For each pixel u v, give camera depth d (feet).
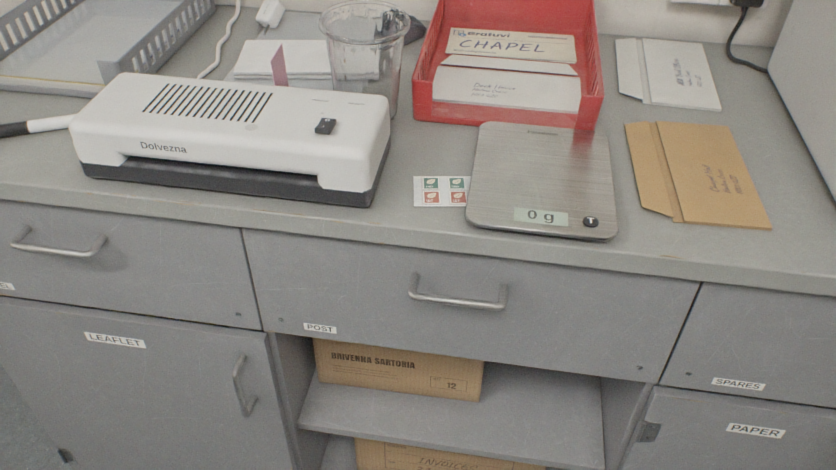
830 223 2.474
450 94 3.129
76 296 3.137
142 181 2.577
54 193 2.620
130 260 2.894
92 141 2.480
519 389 3.947
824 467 3.065
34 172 2.676
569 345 2.790
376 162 2.498
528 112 3.038
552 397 3.906
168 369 3.429
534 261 2.505
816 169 2.739
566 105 3.061
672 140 2.869
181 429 3.834
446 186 2.620
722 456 3.139
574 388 3.955
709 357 2.698
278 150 2.367
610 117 3.036
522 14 3.698
